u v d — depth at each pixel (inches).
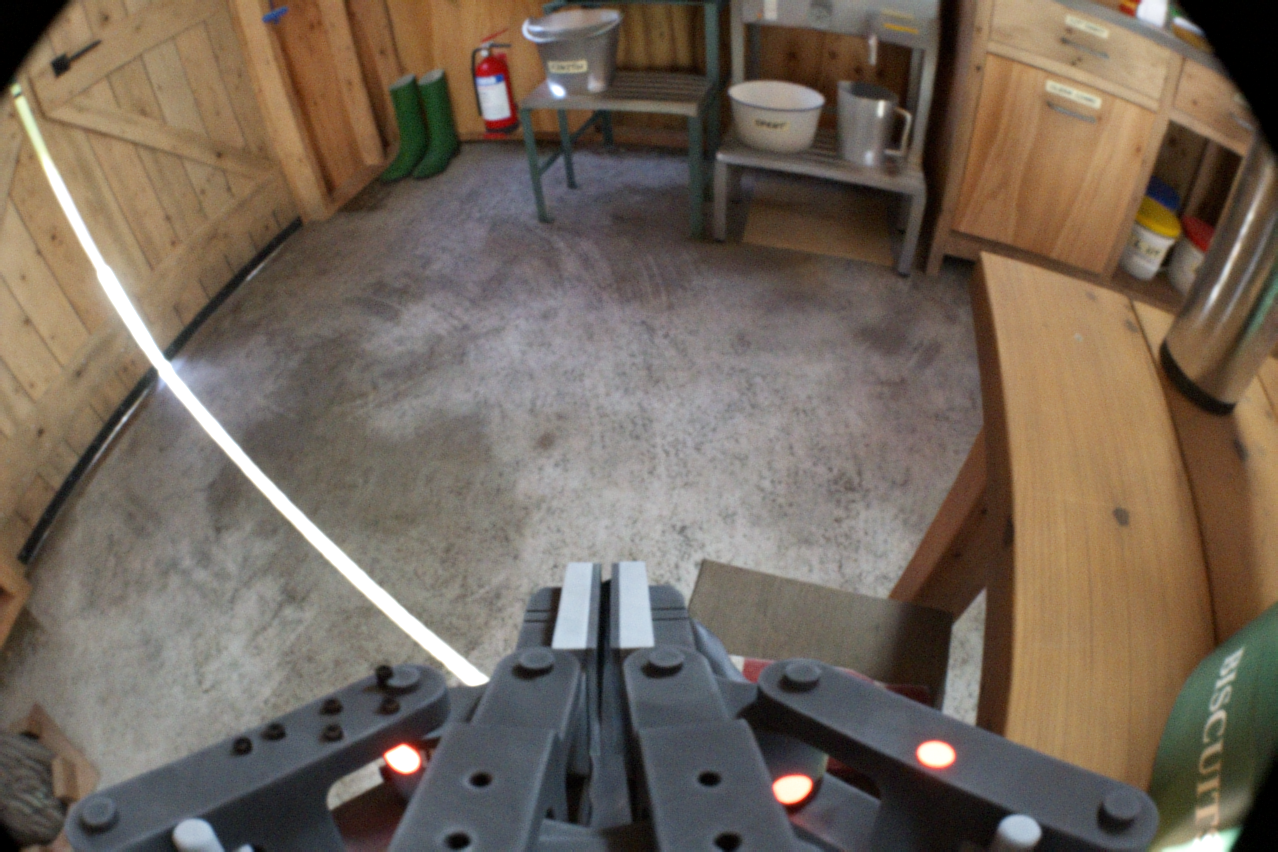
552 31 52.17
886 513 44.54
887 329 56.96
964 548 19.39
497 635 41.12
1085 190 46.33
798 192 73.82
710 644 7.22
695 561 43.57
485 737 2.50
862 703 2.92
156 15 42.98
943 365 53.57
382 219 78.44
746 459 48.64
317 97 73.90
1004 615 9.55
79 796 31.24
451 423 53.35
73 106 38.63
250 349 63.56
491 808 2.07
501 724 2.89
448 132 85.11
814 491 46.31
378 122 88.44
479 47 77.81
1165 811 5.90
